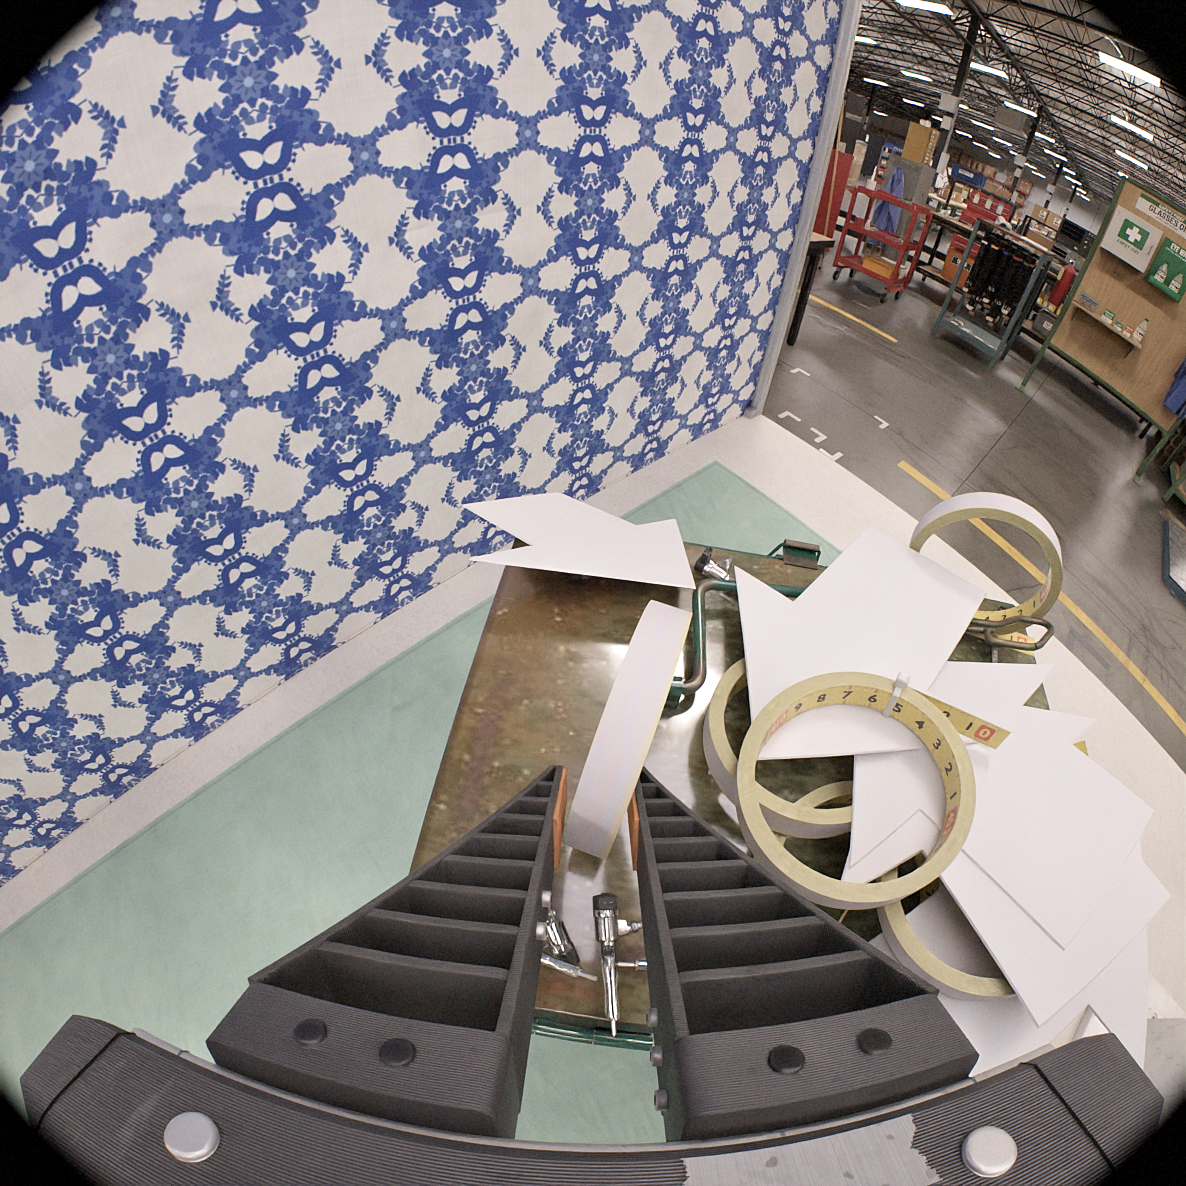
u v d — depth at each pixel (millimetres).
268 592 468
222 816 453
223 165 204
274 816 462
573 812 120
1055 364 3610
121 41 99
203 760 489
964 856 125
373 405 425
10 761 299
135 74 121
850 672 168
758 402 909
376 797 489
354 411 415
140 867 398
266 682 538
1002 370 3153
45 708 317
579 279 480
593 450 700
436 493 554
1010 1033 88
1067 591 1729
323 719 536
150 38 110
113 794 433
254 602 461
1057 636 1577
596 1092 329
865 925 152
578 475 715
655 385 693
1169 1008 268
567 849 170
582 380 591
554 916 146
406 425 466
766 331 788
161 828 430
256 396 338
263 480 391
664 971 61
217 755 495
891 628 192
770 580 247
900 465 2134
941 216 3544
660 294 571
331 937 62
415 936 69
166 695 433
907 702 156
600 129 358
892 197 3189
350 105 228
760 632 203
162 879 396
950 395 2682
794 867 127
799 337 2904
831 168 3279
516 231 394
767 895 79
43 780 342
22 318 166
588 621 229
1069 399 3097
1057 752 137
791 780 187
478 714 200
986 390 2837
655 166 424
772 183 539
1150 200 1450
